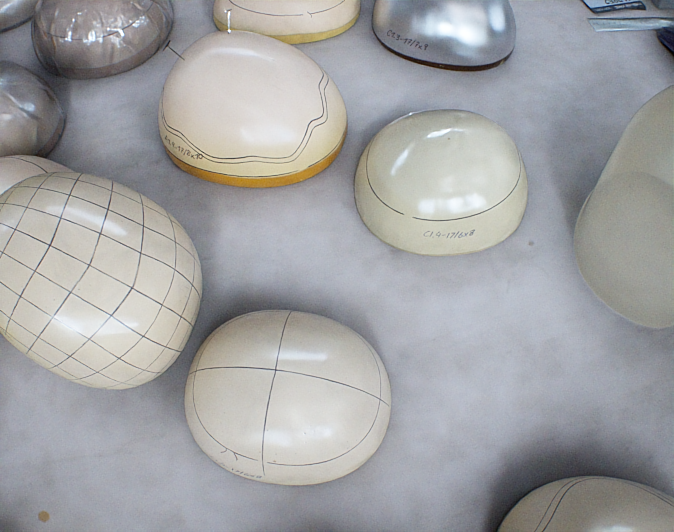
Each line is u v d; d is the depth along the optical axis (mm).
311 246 503
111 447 425
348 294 482
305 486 412
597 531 305
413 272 490
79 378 374
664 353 449
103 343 348
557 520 328
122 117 578
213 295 484
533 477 409
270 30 603
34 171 428
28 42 651
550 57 610
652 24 649
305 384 362
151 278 358
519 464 414
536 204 519
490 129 463
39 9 559
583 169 537
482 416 433
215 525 398
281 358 369
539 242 501
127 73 608
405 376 450
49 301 331
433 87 586
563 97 581
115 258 345
